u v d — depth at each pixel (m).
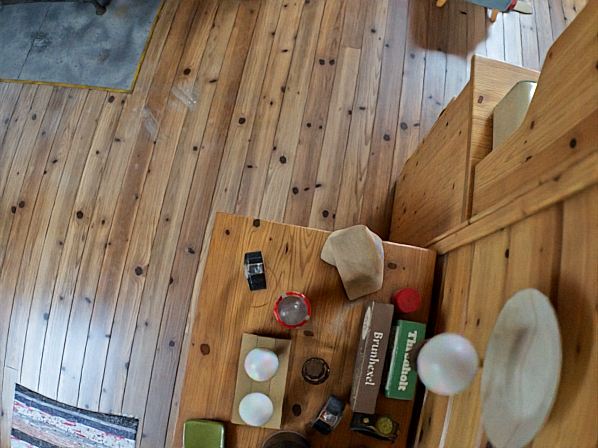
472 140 0.890
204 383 0.841
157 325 1.638
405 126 1.817
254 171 1.770
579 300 0.402
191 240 1.709
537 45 1.924
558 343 0.350
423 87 1.858
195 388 0.839
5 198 1.738
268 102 1.834
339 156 1.786
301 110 1.828
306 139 1.800
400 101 1.841
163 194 1.747
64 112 1.824
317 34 1.908
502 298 0.602
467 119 0.969
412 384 0.758
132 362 1.606
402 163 1.782
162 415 1.564
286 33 1.908
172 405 1.573
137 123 1.812
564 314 0.426
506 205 0.611
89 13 1.936
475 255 0.733
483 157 0.882
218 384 0.841
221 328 0.865
